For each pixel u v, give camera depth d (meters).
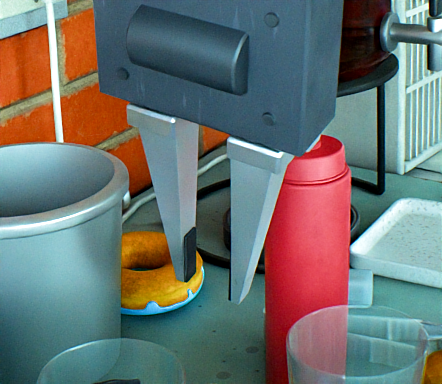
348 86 0.736
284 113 0.394
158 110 0.438
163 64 0.406
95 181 0.689
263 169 0.422
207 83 0.398
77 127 0.887
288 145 0.401
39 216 0.582
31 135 0.841
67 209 0.588
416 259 0.754
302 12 0.365
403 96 0.926
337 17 0.391
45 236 0.588
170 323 0.714
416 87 0.942
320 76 0.392
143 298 0.713
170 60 0.402
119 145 0.940
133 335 0.703
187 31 0.396
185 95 0.424
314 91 0.391
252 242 0.457
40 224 0.579
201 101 0.420
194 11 0.398
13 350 0.618
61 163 0.708
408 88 0.931
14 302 0.603
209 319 0.713
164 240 0.772
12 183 0.717
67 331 0.618
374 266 0.742
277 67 0.385
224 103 0.412
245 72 0.394
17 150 0.712
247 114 0.407
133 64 0.434
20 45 0.817
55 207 0.718
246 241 0.459
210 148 1.067
